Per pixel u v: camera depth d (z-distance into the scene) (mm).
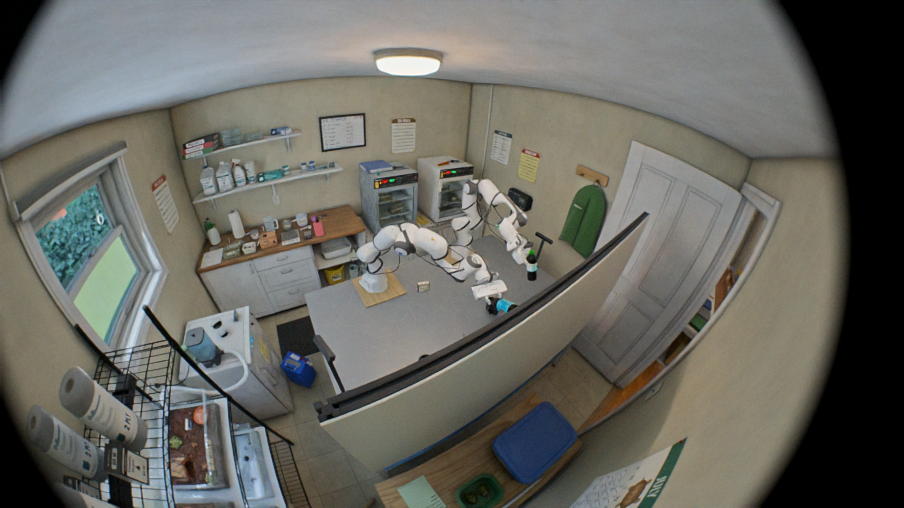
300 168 2363
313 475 1211
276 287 2258
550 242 1831
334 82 2075
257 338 1480
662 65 305
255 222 2386
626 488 266
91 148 510
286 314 2512
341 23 465
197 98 1476
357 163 2640
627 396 1576
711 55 134
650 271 1372
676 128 1018
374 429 433
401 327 1520
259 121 1928
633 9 165
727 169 736
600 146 1646
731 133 436
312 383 1876
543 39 472
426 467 867
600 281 885
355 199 2851
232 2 218
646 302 1415
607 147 1591
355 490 1159
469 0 318
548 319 637
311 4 316
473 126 2973
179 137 1575
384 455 637
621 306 1634
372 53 938
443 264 1403
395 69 923
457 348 465
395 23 493
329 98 2139
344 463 1328
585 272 659
